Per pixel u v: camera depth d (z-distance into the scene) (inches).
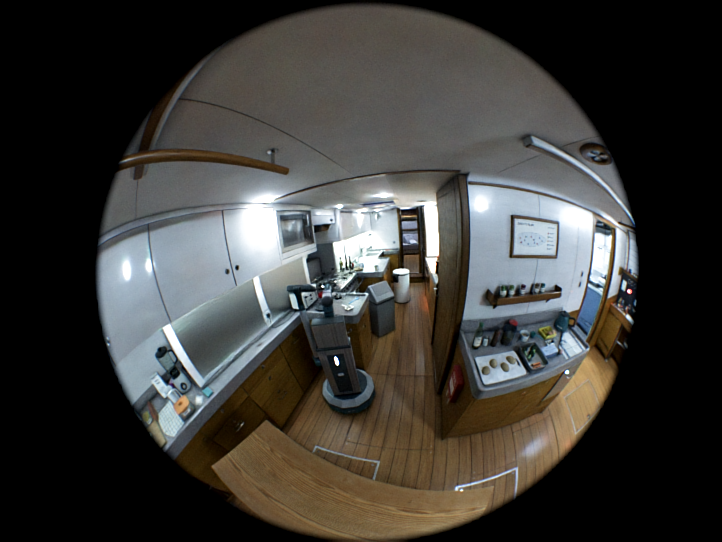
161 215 13.77
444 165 28.18
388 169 32.21
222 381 28.35
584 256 23.88
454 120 11.47
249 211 39.82
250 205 39.86
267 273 57.42
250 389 34.78
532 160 14.38
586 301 42.26
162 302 15.35
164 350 17.11
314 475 10.61
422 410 50.40
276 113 8.65
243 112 6.56
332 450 35.79
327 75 5.59
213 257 29.34
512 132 9.71
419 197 81.69
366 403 53.18
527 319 37.61
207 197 21.36
